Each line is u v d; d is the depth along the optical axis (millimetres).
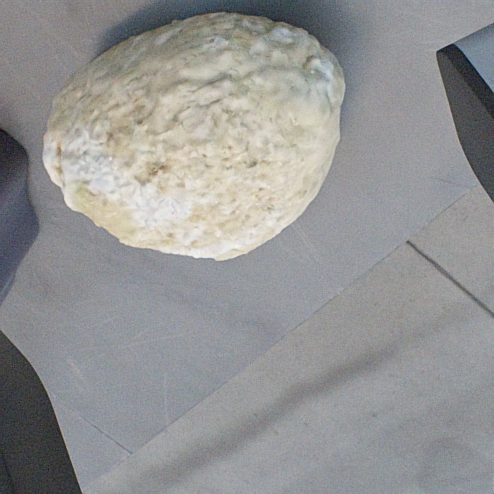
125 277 423
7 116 395
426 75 352
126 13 363
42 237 421
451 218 1392
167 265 416
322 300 410
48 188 408
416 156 369
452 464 1619
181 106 311
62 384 462
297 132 312
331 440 1641
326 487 1698
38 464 121
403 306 1481
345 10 346
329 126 317
